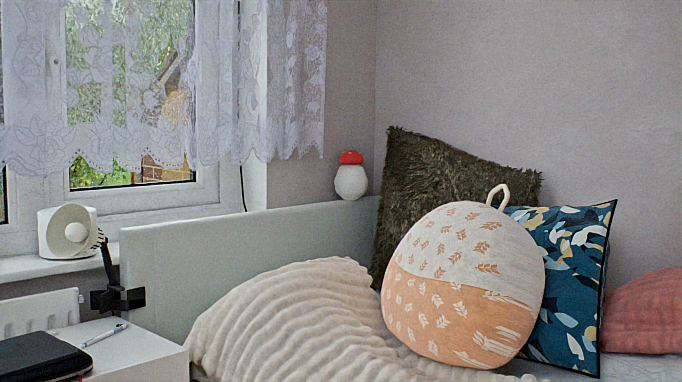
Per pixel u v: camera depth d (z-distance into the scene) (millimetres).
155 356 1362
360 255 2260
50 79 1697
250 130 1914
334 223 2154
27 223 1664
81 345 1392
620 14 1780
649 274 1601
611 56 1806
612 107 1816
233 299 1523
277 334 1451
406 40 2281
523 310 1336
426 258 1451
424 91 2246
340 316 1520
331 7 2193
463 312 1336
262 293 1516
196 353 1501
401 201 2053
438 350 1375
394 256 1599
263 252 1943
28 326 1487
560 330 1392
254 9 2037
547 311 1415
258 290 1522
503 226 1408
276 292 1517
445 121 2198
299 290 1557
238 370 1424
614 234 1840
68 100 1512
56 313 1522
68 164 1532
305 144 2114
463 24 2121
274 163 2078
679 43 1682
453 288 1360
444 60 2182
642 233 1786
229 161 2112
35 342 1304
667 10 1695
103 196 1834
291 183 2139
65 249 1494
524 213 1681
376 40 2372
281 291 1526
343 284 1665
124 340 1451
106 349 1394
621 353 1439
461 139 2161
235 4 2069
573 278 1417
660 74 1721
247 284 1547
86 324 1551
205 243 1790
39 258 1624
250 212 1923
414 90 2275
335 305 1574
